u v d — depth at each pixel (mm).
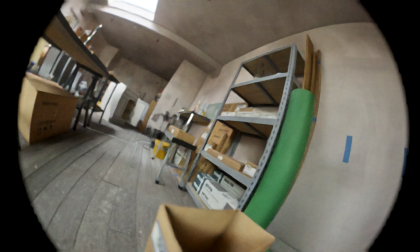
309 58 780
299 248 394
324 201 463
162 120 3461
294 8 788
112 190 553
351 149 428
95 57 654
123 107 2253
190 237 341
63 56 564
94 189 434
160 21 1961
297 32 1157
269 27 1371
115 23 1981
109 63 3800
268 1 896
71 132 674
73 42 244
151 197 760
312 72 757
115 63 4389
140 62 4826
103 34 2578
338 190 413
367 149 310
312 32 919
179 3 1373
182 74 3540
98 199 396
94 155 732
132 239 318
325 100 706
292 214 600
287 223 588
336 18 451
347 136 479
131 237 326
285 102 628
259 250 209
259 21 1345
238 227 390
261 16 1228
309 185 610
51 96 265
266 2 929
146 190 812
